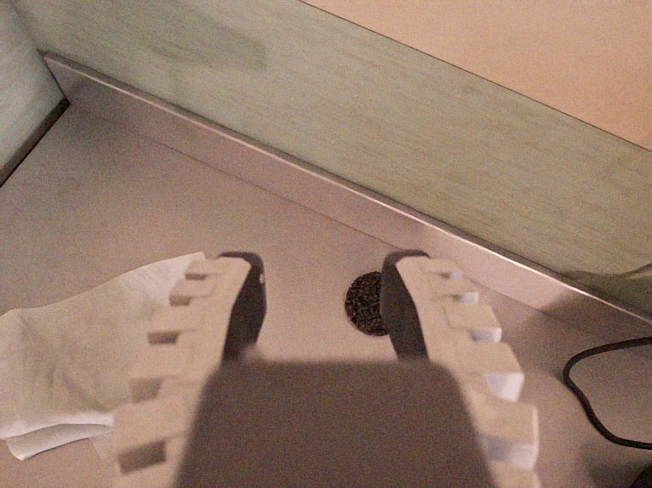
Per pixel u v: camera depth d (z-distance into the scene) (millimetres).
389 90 353
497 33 278
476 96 325
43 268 488
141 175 545
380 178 460
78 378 435
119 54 453
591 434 498
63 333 464
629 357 539
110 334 471
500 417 77
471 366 88
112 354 462
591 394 516
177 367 87
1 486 409
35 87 527
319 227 550
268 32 351
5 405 423
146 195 536
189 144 535
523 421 76
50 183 526
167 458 71
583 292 474
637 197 345
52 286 482
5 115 503
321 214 557
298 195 537
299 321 504
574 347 535
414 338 99
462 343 94
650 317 472
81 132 556
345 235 550
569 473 480
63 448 428
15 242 495
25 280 481
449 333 98
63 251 498
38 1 430
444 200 449
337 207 525
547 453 485
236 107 453
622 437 501
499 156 367
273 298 509
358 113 390
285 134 460
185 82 450
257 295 124
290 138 462
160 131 536
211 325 100
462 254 503
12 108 508
